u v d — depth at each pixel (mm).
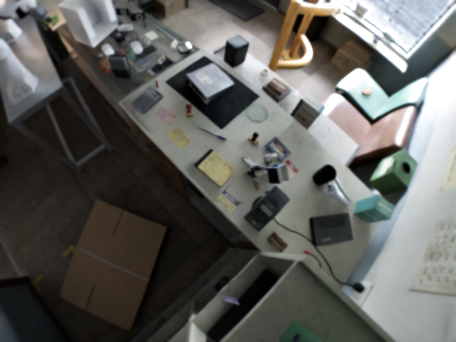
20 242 1570
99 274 1492
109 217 1653
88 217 1730
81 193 1792
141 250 1594
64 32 1236
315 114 1063
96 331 1414
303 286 446
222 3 2889
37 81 1070
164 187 1887
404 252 674
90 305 1399
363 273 797
